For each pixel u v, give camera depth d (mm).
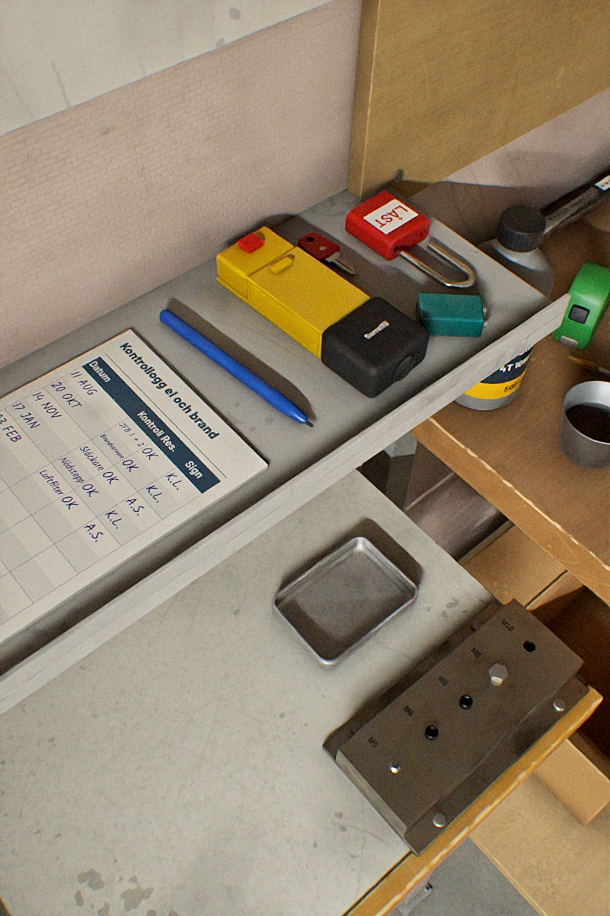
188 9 376
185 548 519
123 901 651
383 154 696
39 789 696
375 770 678
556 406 810
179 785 701
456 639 775
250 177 639
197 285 649
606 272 824
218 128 589
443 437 796
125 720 730
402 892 660
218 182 621
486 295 651
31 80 349
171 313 618
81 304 608
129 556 511
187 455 555
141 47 373
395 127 684
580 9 749
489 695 716
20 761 709
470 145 768
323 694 748
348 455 556
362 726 724
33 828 679
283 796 698
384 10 597
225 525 512
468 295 626
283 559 824
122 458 552
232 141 605
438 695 715
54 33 343
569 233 953
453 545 1557
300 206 696
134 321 626
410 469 1004
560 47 765
